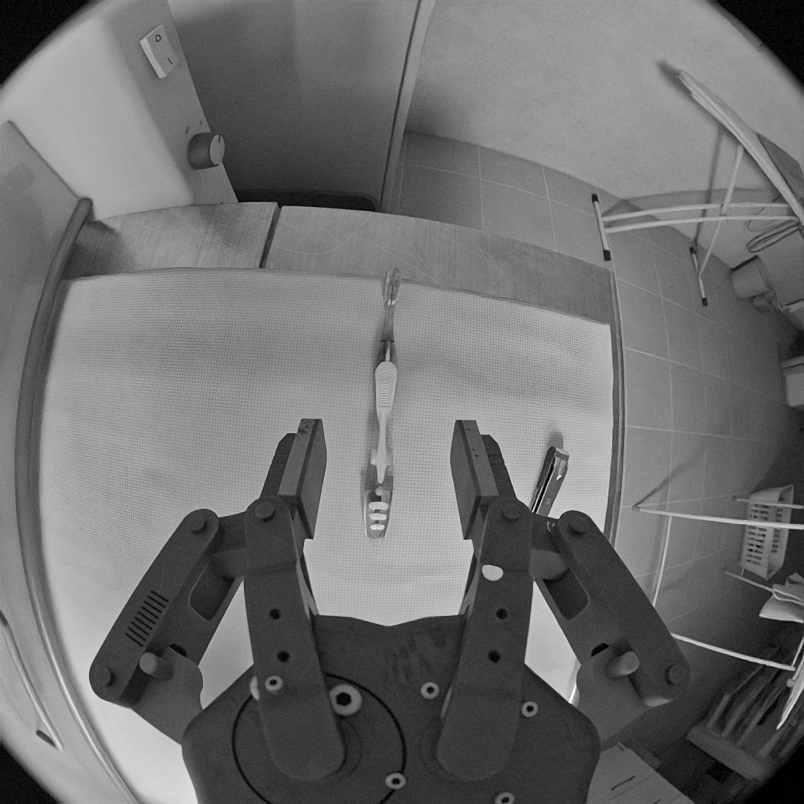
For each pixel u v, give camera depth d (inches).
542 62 27.41
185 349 8.07
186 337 8.11
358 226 9.16
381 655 2.18
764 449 55.89
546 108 36.32
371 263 9.12
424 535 8.68
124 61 2.59
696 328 52.88
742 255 52.21
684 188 42.21
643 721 44.66
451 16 22.23
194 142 6.90
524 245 9.97
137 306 7.88
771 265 48.85
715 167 32.75
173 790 5.85
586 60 24.44
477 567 2.85
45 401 7.08
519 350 9.49
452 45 27.47
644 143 36.20
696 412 50.75
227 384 8.20
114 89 3.10
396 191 44.81
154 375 7.84
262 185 33.35
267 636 2.02
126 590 7.12
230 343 8.30
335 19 12.61
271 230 8.99
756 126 18.02
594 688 2.00
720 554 50.26
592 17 16.43
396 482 8.65
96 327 7.61
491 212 46.86
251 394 8.27
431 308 9.18
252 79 17.68
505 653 1.98
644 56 19.17
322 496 8.33
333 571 8.19
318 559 8.16
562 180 50.35
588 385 9.82
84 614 6.63
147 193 7.32
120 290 7.82
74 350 7.43
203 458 7.95
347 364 8.67
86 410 7.42
